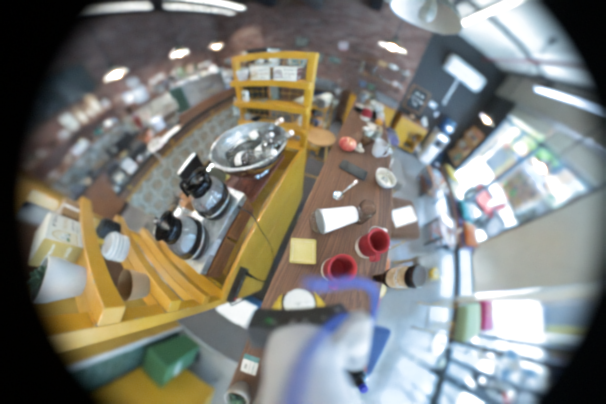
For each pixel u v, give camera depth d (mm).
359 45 1435
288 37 1524
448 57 870
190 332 652
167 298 152
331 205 559
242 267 538
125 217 999
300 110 657
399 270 278
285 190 884
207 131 1490
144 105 985
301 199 1617
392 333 963
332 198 577
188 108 1024
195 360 447
